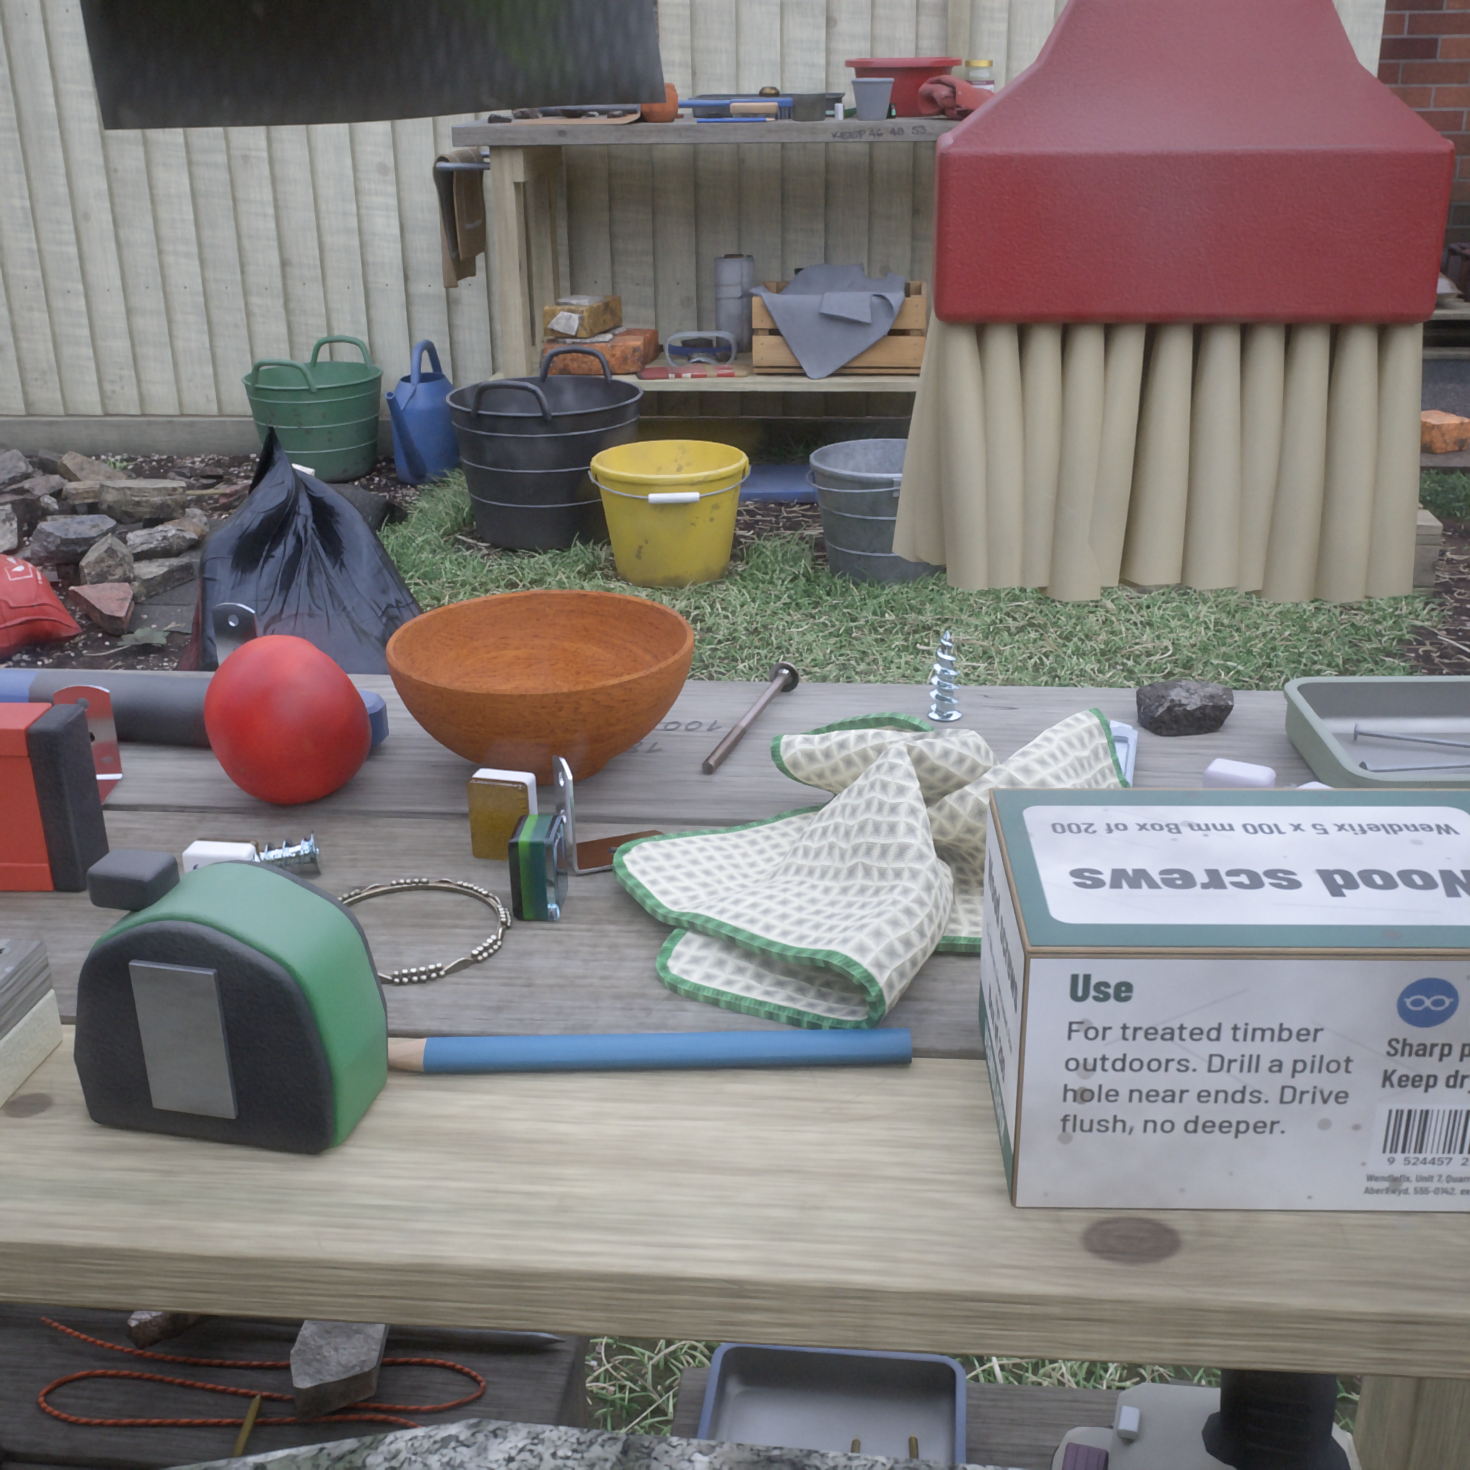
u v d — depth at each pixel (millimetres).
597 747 641
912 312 3532
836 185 3870
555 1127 462
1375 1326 395
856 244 3909
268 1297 422
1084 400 360
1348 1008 402
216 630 770
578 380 3565
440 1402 775
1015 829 457
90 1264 424
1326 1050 406
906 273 3921
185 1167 448
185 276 4080
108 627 2937
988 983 481
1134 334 356
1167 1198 424
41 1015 492
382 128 3905
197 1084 446
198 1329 821
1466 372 4955
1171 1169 421
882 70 3437
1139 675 2643
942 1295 403
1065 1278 404
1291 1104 412
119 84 382
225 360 4153
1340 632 2841
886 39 3743
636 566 3142
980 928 553
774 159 3853
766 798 657
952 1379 868
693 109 3564
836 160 3850
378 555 2493
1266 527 369
